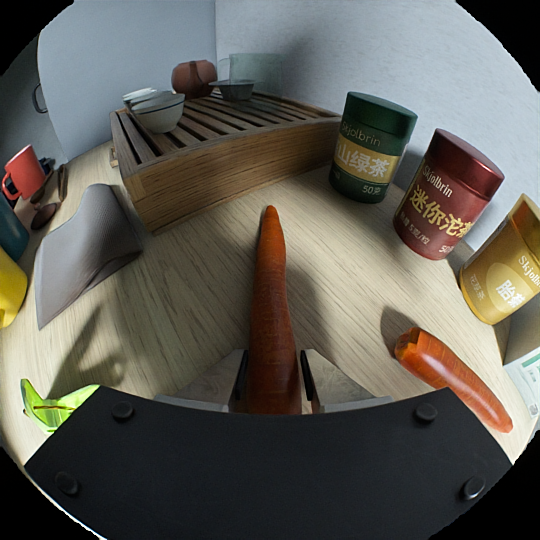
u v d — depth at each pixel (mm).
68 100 250
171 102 162
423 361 92
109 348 114
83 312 127
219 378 80
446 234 139
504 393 80
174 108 171
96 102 304
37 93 429
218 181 178
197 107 260
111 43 216
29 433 54
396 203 217
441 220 135
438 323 129
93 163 286
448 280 153
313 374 82
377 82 189
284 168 217
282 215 194
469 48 63
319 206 204
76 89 245
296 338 127
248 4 218
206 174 166
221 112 248
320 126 200
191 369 113
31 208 218
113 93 316
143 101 192
